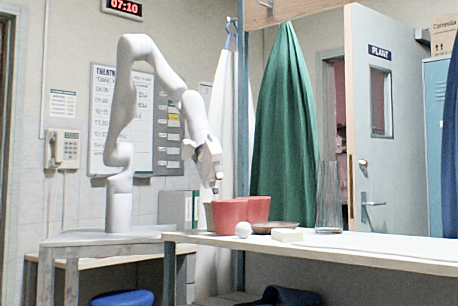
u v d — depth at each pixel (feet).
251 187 5.704
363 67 8.499
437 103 8.981
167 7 11.613
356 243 3.772
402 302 4.228
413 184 9.487
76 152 9.510
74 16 9.845
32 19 9.213
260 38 14.027
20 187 8.826
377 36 8.925
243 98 5.668
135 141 10.623
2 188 8.774
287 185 5.301
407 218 9.214
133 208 10.524
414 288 4.167
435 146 8.944
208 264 5.367
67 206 9.446
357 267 4.543
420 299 4.125
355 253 3.369
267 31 14.037
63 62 9.602
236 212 4.454
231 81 5.849
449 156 4.236
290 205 5.272
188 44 12.012
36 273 8.801
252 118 6.094
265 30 14.092
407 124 9.496
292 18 5.320
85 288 9.462
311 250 3.591
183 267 9.362
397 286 4.269
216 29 12.756
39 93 9.208
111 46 10.420
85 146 9.812
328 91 12.688
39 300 5.014
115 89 5.620
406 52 9.693
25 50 9.033
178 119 11.518
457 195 4.184
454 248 3.460
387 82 9.174
